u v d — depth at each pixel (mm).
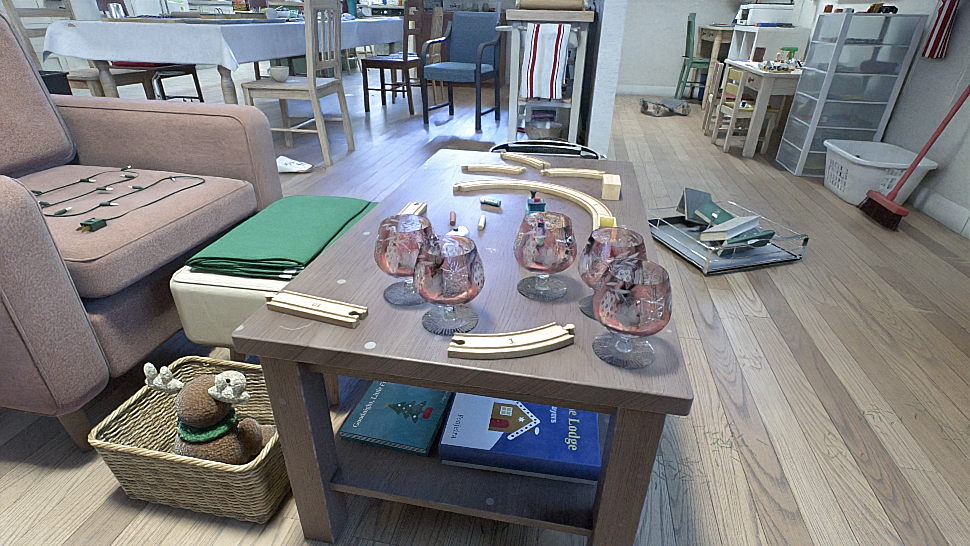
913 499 989
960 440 1131
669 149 3534
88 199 1199
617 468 668
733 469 1047
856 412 1205
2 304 820
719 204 2520
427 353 633
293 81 2969
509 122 2674
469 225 1014
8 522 909
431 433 909
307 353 649
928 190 2460
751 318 1573
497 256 888
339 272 823
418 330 678
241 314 1038
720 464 1058
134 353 1085
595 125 2452
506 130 3996
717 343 1449
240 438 946
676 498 981
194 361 1083
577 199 1136
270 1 6460
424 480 841
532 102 2614
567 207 1119
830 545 900
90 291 967
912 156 2553
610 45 2277
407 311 720
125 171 1369
